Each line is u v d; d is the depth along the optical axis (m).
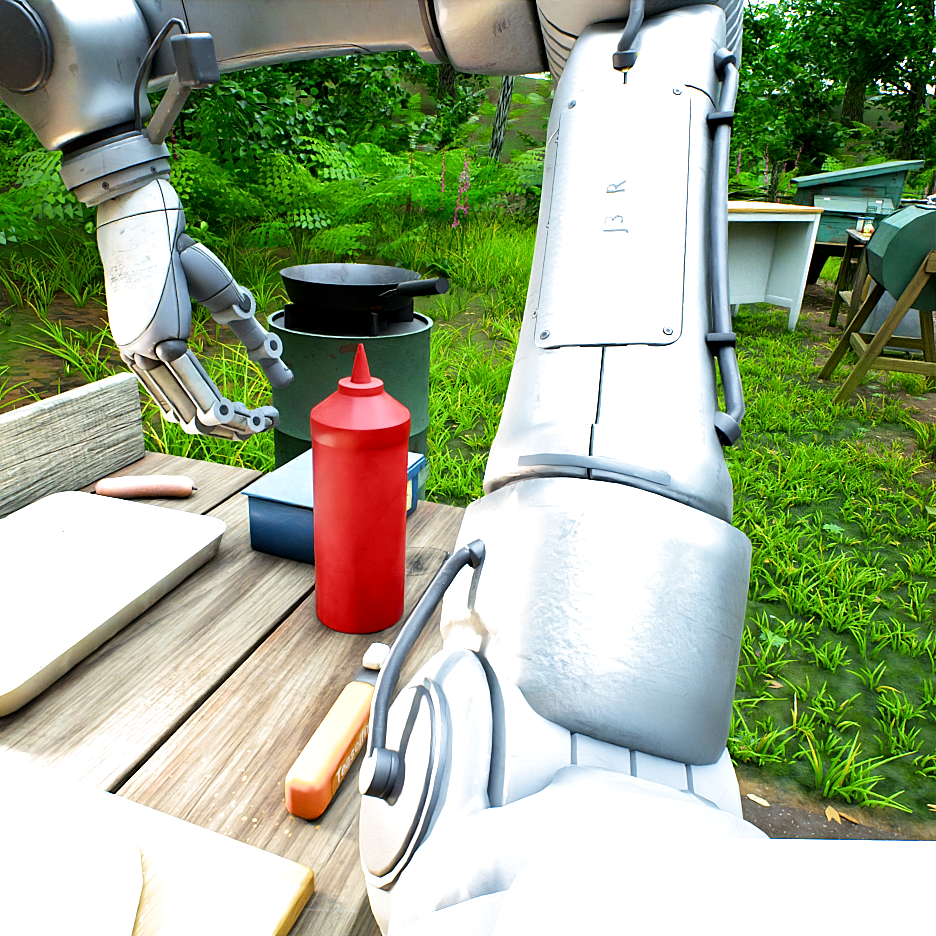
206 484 0.937
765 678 1.949
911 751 1.728
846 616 2.120
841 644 2.105
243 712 0.567
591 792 0.203
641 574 0.241
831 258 9.362
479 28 0.412
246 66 0.485
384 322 1.208
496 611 0.254
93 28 0.439
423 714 0.249
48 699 0.571
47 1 0.420
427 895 0.202
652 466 0.264
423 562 0.782
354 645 0.649
